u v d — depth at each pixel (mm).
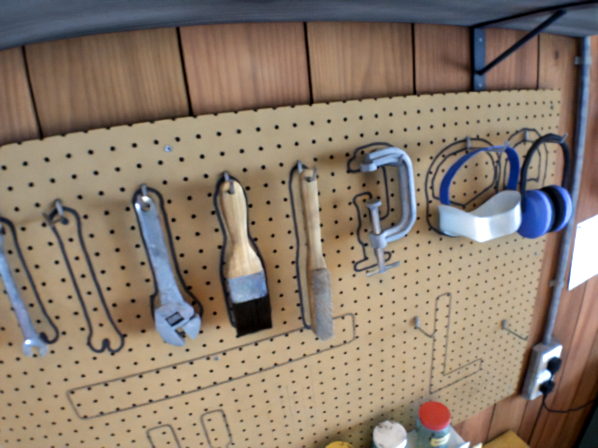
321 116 459
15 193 355
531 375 881
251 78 439
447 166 559
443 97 519
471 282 660
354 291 562
